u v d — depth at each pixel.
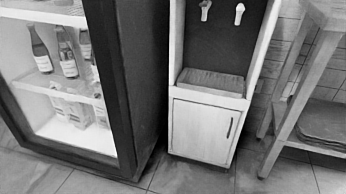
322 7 0.614
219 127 0.858
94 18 0.481
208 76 0.825
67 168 1.040
